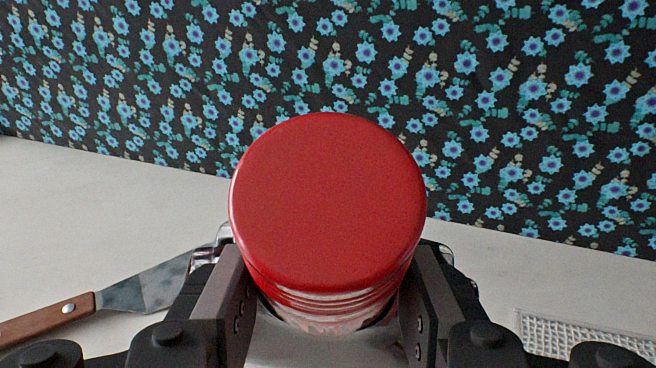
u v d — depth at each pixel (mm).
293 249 85
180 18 546
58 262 554
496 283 515
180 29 554
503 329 85
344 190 90
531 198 538
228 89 583
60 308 484
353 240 86
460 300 104
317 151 94
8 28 639
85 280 531
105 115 678
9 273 542
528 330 464
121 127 682
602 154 482
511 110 485
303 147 94
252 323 123
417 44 476
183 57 576
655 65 421
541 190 528
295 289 83
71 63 640
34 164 711
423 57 482
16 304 508
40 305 506
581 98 457
